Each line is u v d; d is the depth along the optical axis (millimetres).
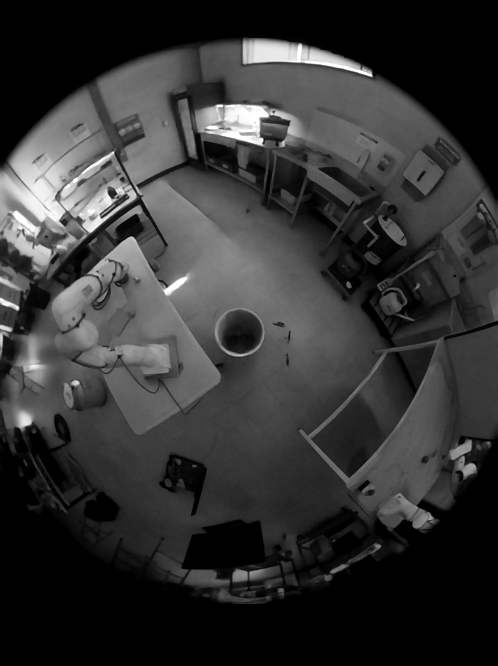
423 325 938
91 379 1246
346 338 1474
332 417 1090
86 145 739
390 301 1220
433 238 674
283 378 1391
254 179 1703
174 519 890
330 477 1073
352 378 1368
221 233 1804
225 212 1910
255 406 1330
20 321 1199
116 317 767
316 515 891
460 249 429
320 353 1442
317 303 1570
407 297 1355
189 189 2106
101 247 1357
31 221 884
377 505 300
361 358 1416
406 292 1339
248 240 1771
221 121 1223
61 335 254
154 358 610
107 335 741
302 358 1434
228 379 1394
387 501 286
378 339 1463
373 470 404
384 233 948
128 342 739
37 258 1465
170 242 1787
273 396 1351
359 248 1336
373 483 374
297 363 1423
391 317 1353
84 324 279
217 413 1314
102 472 1015
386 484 352
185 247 1757
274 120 777
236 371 1412
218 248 1743
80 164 961
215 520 924
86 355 362
